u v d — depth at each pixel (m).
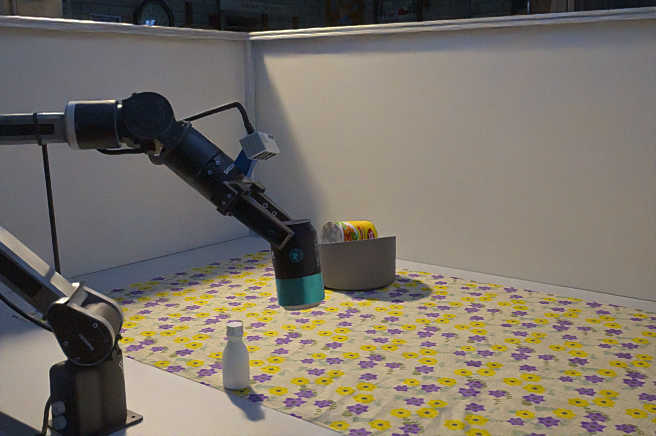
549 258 1.581
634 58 1.416
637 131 1.432
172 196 1.872
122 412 0.946
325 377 1.091
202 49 1.898
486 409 0.981
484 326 1.314
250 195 0.921
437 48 1.672
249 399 1.016
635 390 1.038
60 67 1.589
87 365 0.897
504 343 1.228
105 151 0.899
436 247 1.751
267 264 1.773
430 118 1.710
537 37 1.526
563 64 1.502
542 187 1.567
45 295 0.895
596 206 1.503
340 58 1.843
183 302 1.469
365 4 6.673
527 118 1.565
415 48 1.707
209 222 1.983
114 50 1.691
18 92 1.521
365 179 1.850
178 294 1.525
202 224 1.963
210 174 0.866
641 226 1.454
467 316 1.370
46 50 1.560
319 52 1.880
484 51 1.603
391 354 1.181
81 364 0.896
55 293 0.896
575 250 1.543
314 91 1.909
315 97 1.910
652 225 1.441
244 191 0.831
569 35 1.485
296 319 1.359
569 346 1.212
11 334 1.290
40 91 1.559
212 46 1.924
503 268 1.651
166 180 1.851
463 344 1.224
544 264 1.590
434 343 1.230
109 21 5.248
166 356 1.179
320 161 1.931
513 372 1.105
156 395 1.034
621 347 1.206
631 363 1.137
